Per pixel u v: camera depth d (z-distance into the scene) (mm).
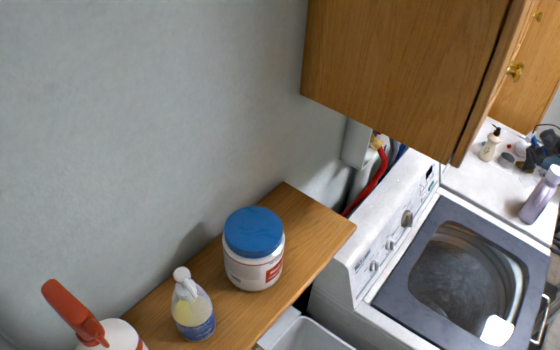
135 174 478
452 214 1327
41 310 434
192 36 442
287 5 558
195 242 681
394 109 605
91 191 428
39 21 281
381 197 1139
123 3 342
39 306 429
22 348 428
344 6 558
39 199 368
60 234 415
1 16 251
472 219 1312
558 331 1888
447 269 1525
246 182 727
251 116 633
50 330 463
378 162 1513
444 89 527
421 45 513
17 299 393
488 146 1534
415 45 519
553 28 1504
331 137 968
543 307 1754
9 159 318
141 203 514
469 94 503
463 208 1351
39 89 313
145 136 462
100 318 549
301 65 680
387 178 1202
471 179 1487
